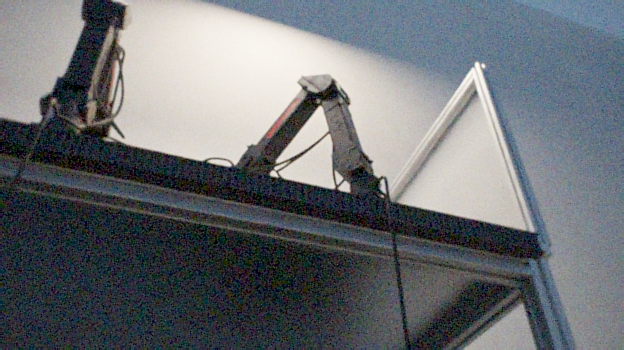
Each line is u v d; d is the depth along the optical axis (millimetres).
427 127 3065
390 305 1235
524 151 3239
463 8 4172
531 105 3602
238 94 2710
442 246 1031
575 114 3725
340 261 1098
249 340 1356
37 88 2311
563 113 3678
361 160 1114
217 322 1283
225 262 1094
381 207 976
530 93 3698
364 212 959
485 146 1413
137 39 2714
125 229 1008
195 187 889
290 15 3310
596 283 2723
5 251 1054
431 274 1139
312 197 937
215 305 1223
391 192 1840
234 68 2824
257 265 1104
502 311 1164
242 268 1112
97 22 1108
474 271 1050
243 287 1167
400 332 1336
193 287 1164
